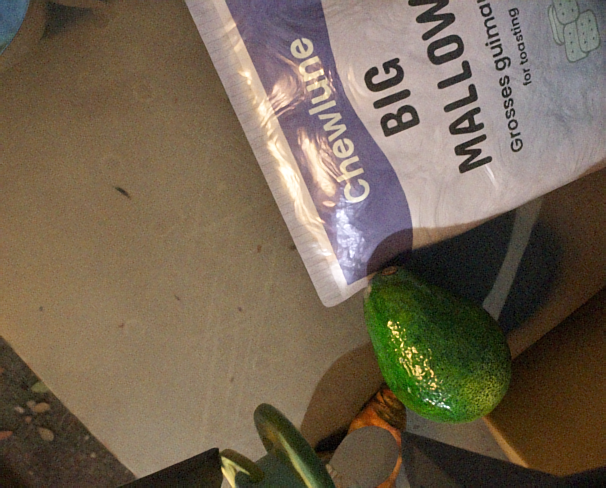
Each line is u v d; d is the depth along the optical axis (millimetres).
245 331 301
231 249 284
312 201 258
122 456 313
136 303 283
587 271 338
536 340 347
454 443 362
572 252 330
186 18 242
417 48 220
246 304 296
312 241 271
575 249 330
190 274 284
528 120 244
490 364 255
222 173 270
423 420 349
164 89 251
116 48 240
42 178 252
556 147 256
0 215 253
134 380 298
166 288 284
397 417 312
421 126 235
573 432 270
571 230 324
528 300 335
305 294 301
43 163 250
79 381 291
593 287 343
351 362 322
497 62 227
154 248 275
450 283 318
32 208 255
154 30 241
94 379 292
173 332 293
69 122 246
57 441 1335
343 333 314
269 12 221
